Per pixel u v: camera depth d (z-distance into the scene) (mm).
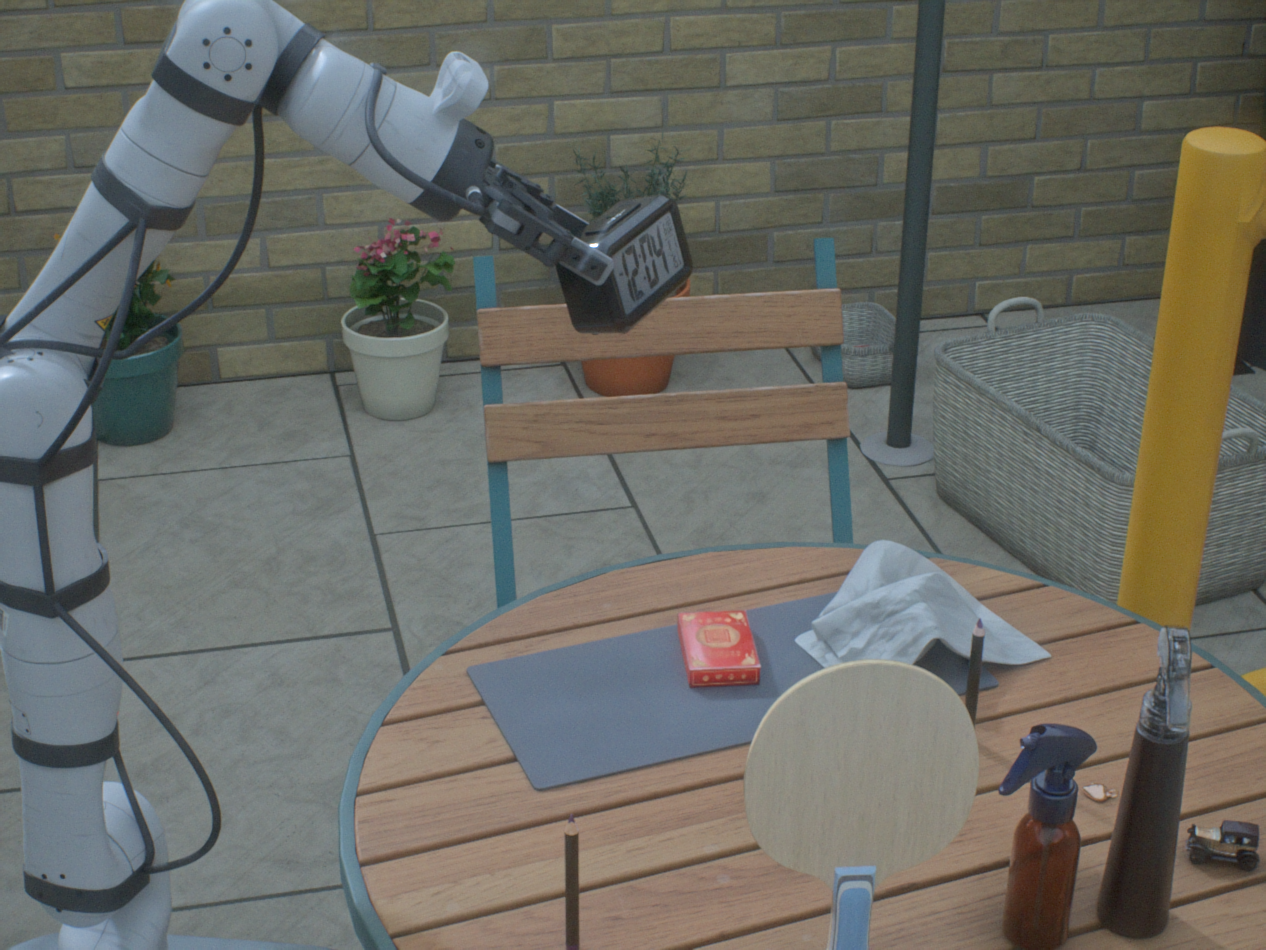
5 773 2772
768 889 1434
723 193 3971
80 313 1480
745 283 4074
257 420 3761
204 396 3852
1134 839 1355
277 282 3840
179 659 3032
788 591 1802
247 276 3821
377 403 3744
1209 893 1436
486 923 1400
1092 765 1578
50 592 1489
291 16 1433
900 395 3597
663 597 1792
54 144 3620
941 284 4183
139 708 2915
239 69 1364
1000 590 1806
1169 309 1937
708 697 1647
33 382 1425
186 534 3375
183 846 2632
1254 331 3993
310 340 3915
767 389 2253
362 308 3793
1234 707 1641
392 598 3196
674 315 2236
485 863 1458
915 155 3389
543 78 3777
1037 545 3231
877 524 3421
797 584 1823
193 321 3838
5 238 3678
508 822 1502
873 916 1408
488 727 1611
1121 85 4062
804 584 1813
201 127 1389
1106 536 3041
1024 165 4095
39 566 1490
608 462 3619
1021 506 3239
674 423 2239
